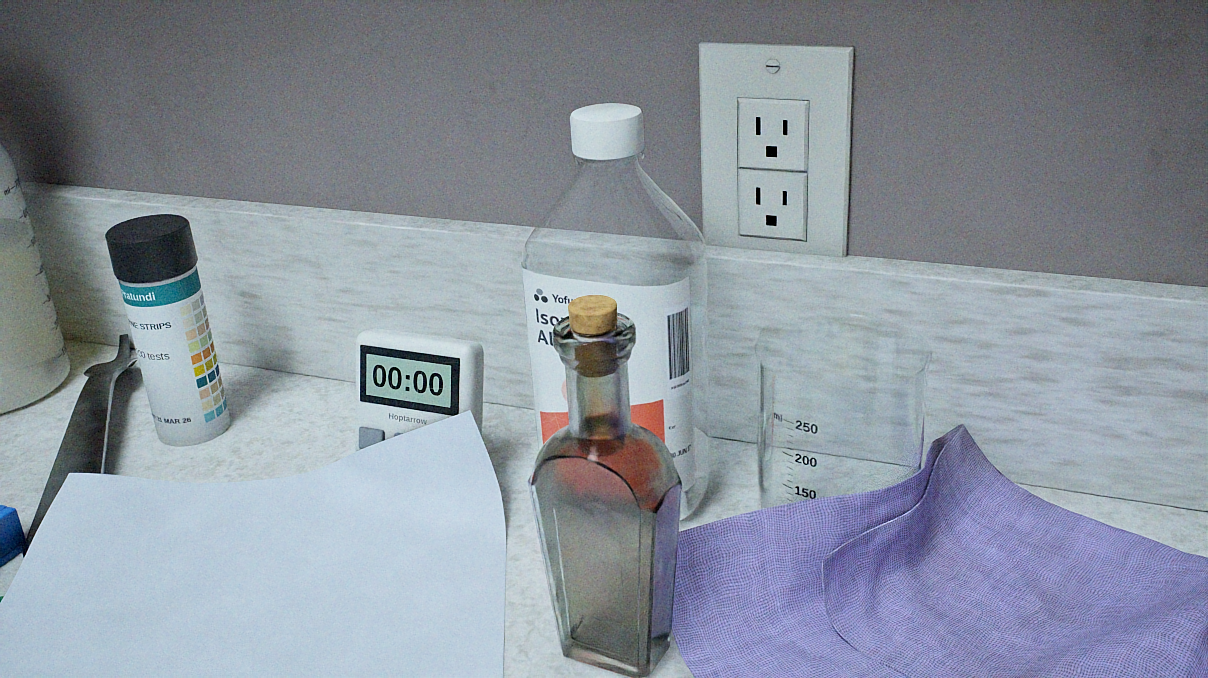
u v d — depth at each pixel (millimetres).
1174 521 516
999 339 523
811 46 515
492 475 546
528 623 477
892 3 498
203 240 679
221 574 518
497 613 483
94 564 524
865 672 438
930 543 498
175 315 595
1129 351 503
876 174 531
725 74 533
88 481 572
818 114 525
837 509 463
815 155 533
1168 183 486
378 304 650
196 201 682
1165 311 491
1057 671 412
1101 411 519
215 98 656
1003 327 520
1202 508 520
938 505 509
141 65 666
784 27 519
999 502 528
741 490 557
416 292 636
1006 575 484
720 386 588
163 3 642
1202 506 520
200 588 509
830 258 549
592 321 389
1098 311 501
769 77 526
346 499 564
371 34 600
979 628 456
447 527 540
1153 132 480
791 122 529
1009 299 514
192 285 600
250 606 496
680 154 563
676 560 466
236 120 656
